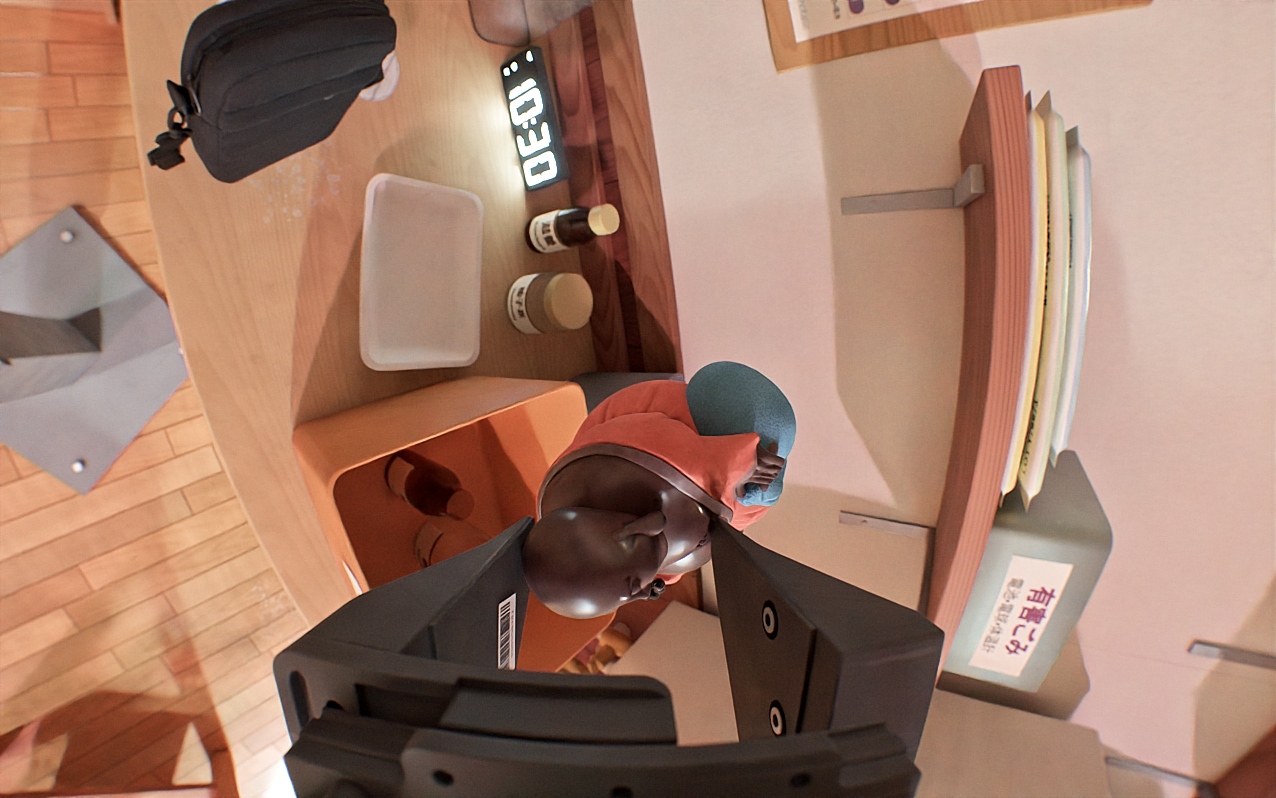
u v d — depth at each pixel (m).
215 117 0.146
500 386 0.343
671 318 0.499
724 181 0.419
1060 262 0.153
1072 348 0.165
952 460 0.317
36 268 0.464
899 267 0.340
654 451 0.119
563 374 0.547
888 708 0.052
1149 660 0.244
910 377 0.361
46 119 0.437
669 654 0.531
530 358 0.503
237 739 0.752
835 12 0.285
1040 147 0.141
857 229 0.353
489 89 0.415
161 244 0.211
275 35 0.131
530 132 0.433
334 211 0.312
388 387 0.369
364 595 0.067
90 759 0.485
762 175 0.392
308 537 0.311
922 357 0.349
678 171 0.448
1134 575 0.249
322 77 0.173
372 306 0.345
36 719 0.425
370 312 0.343
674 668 0.507
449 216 0.399
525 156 0.453
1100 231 0.222
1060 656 0.306
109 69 0.502
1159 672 0.237
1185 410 0.206
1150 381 0.221
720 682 0.473
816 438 0.444
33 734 0.415
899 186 0.316
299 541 0.304
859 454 0.417
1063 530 0.186
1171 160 0.174
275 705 0.849
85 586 0.540
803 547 0.494
